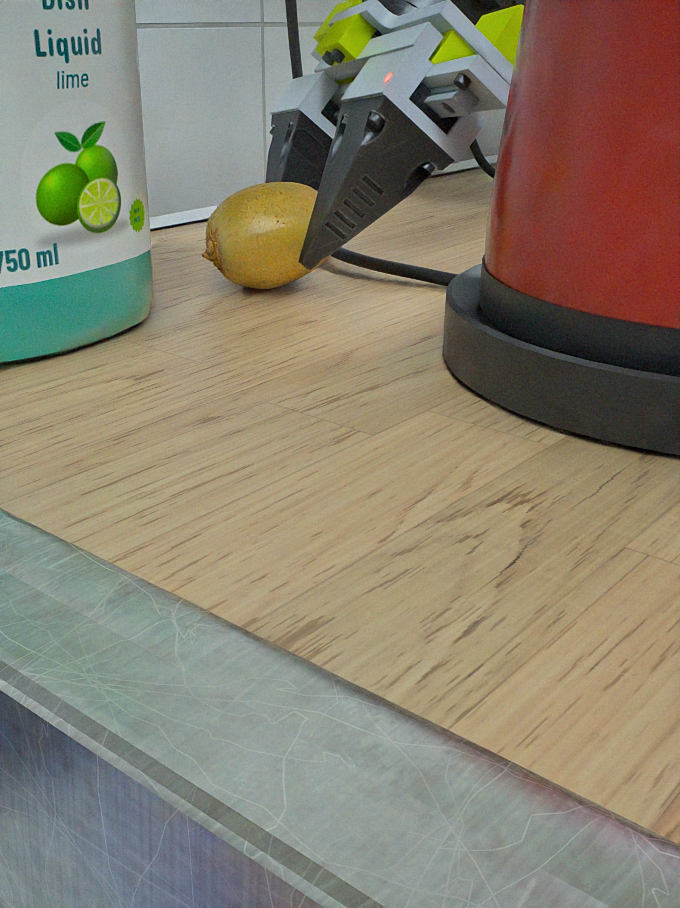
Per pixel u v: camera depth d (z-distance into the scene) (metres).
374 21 0.417
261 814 0.153
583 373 0.284
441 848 0.147
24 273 0.336
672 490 0.262
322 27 0.492
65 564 0.217
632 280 0.280
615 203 0.278
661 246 0.274
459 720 0.177
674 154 0.266
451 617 0.207
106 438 0.291
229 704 0.177
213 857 0.155
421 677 0.188
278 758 0.164
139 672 0.185
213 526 0.242
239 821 0.153
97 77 0.339
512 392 0.306
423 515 0.248
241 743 0.167
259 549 0.232
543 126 0.296
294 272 0.430
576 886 0.140
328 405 0.316
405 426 0.301
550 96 0.292
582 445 0.289
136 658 0.189
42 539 0.227
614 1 0.268
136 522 0.244
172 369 0.346
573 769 0.166
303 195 0.427
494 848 0.147
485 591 0.216
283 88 0.610
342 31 0.424
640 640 0.200
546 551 0.232
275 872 0.147
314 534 0.239
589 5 0.274
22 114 0.320
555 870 0.143
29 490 0.259
